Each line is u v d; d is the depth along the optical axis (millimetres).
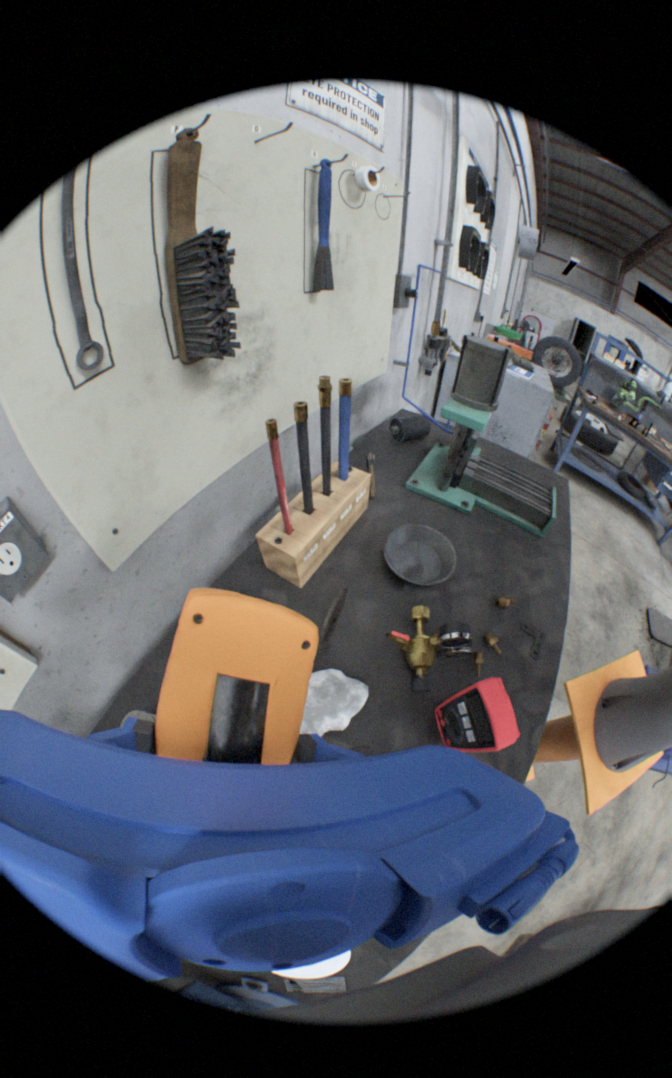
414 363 1026
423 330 940
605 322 5334
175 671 100
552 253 6416
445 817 62
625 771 315
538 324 5739
